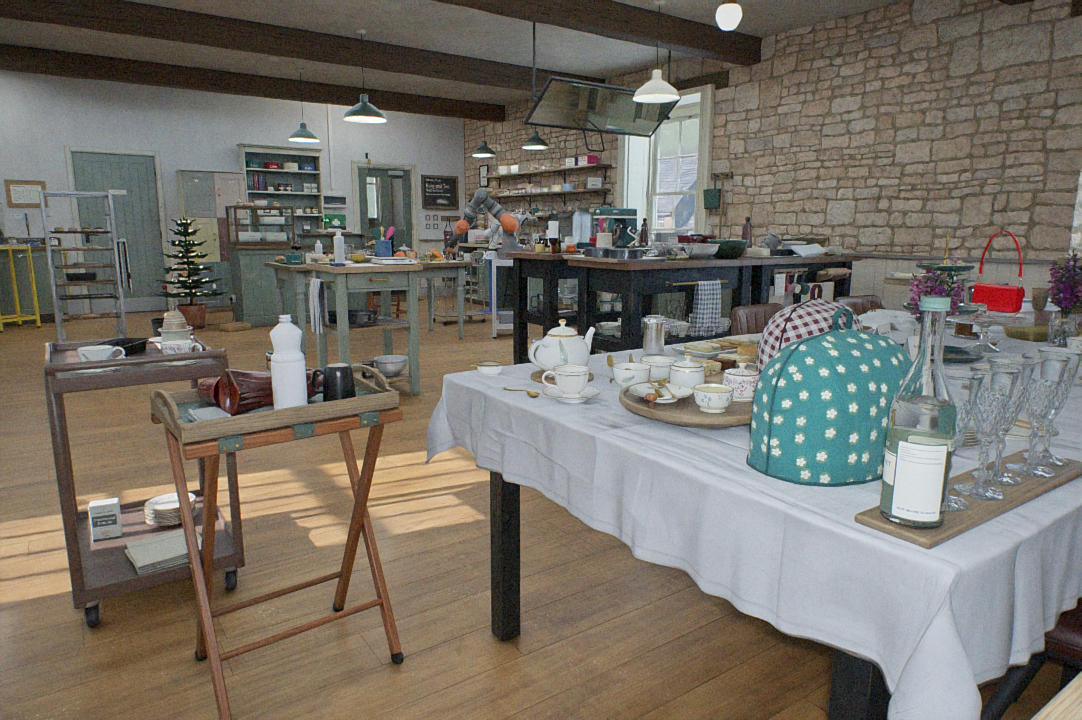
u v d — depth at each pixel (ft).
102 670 5.946
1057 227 15.870
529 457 5.255
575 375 5.191
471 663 6.073
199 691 5.686
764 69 21.798
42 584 7.359
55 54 23.858
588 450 4.575
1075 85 15.319
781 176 21.675
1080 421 4.820
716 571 3.727
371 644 6.339
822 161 20.507
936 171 17.912
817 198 20.756
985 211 17.061
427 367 18.822
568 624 6.678
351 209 34.823
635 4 18.578
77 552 6.244
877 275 19.297
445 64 23.954
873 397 3.564
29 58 23.472
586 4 17.832
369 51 22.412
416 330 15.404
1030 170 16.173
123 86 28.594
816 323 5.156
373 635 6.479
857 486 3.576
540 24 20.464
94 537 7.424
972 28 16.882
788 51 21.035
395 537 8.523
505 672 5.953
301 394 5.313
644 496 4.149
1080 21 15.128
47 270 26.535
